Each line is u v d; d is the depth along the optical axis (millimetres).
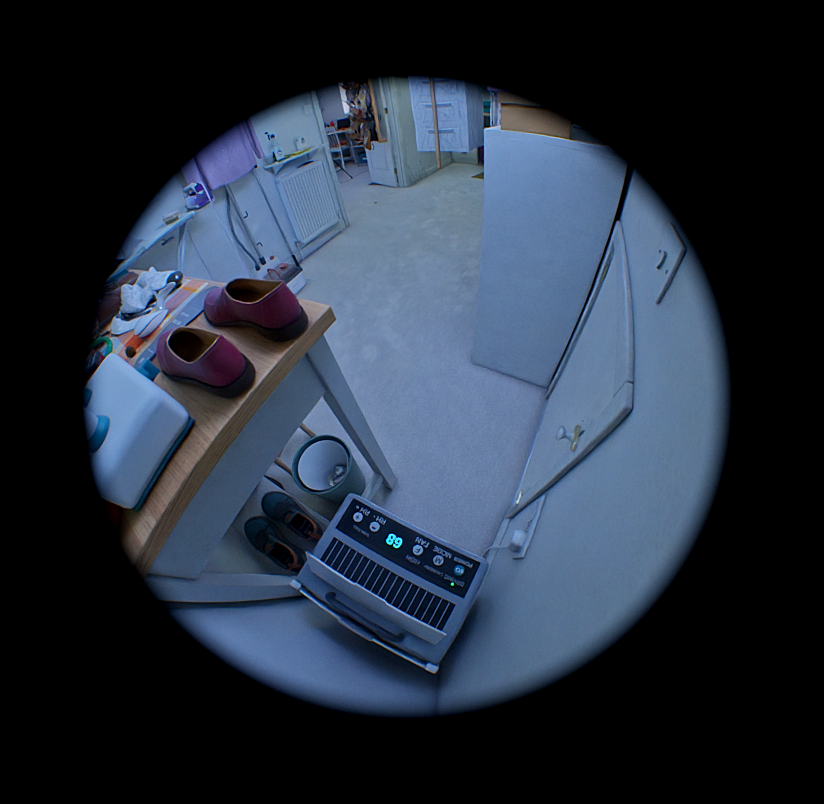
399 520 536
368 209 2786
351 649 543
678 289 220
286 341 370
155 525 239
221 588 384
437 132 1136
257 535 799
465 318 1590
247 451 386
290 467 1197
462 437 1186
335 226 2428
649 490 188
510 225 766
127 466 223
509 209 726
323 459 1046
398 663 574
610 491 266
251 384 334
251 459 398
